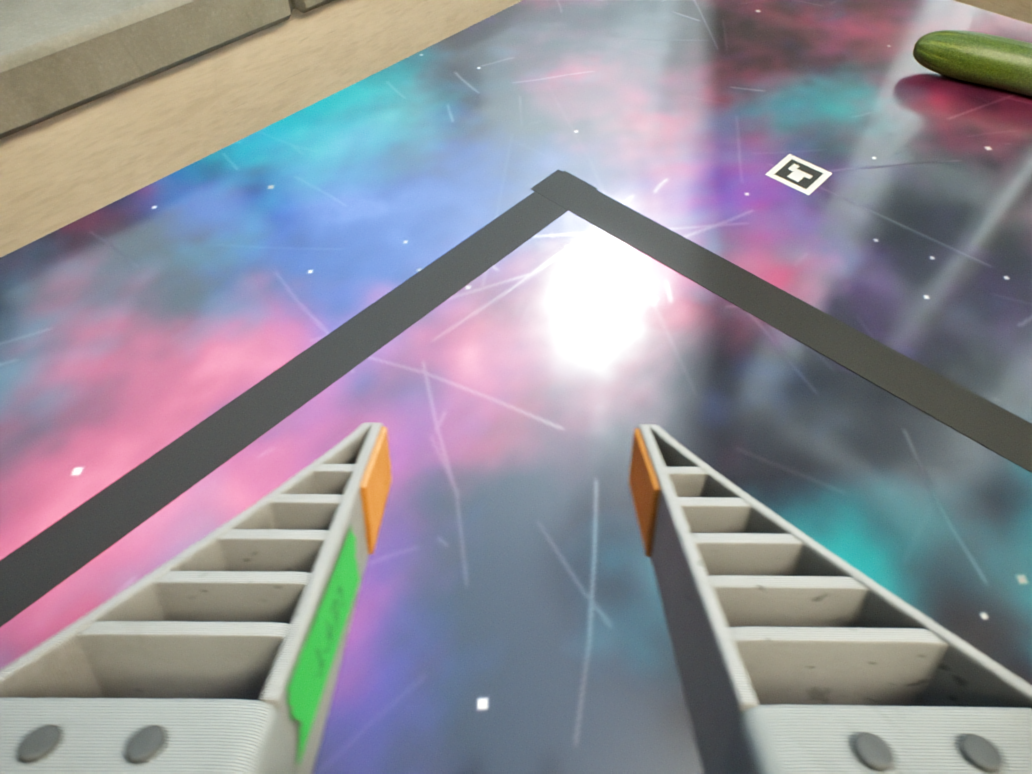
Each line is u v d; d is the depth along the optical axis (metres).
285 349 0.488
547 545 0.396
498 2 0.950
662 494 0.123
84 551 0.394
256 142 0.645
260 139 0.648
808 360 0.480
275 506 0.120
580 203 0.587
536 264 0.541
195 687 0.096
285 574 0.102
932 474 0.424
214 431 0.445
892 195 0.593
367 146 0.640
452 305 0.514
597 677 0.351
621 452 0.434
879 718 0.079
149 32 0.616
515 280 0.530
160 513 0.409
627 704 0.343
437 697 0.346
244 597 0.102
